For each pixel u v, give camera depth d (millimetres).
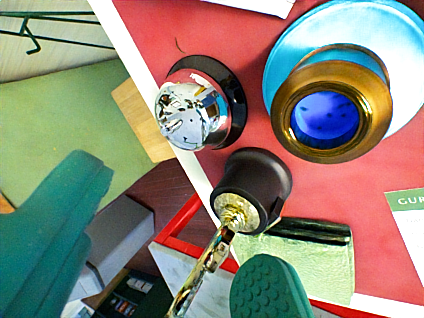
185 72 159
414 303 187
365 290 207
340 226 181
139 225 1842
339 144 93
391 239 168
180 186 1560
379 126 83
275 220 158
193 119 154
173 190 1631
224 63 163
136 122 702
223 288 380
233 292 84
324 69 83
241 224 160
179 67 175
